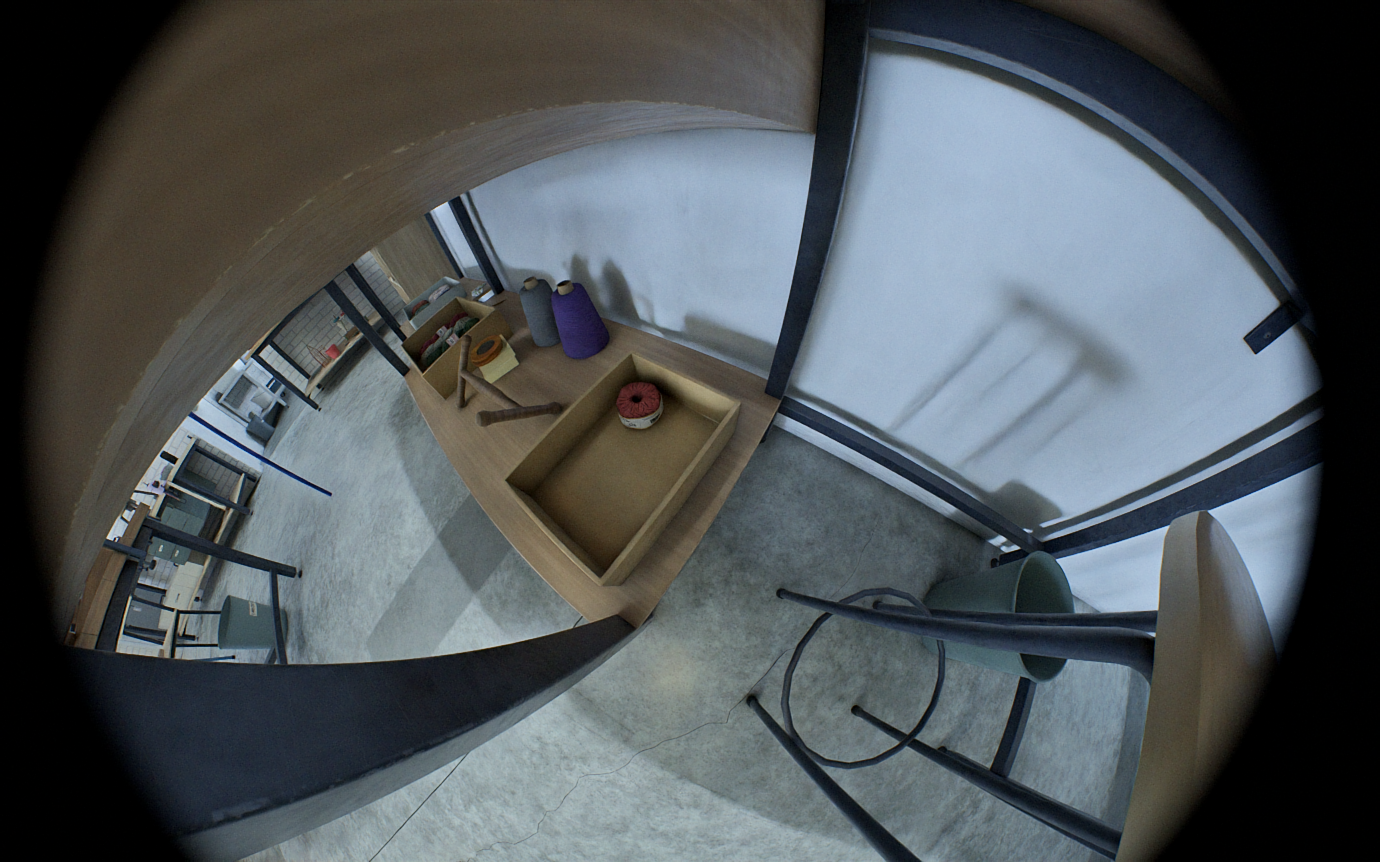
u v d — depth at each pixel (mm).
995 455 320
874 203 229
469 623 482
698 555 565
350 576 515
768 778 263
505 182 526
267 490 761
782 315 467
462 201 686
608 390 511
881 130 153
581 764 301
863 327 378
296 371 1067
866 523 550
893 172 184
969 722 201
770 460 673
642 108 60
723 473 459
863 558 507
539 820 196
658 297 620
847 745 273
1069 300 109
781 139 229
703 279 508
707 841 177
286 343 915
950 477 435
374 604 475
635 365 539
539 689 101
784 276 403
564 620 498
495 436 548
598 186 436
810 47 78
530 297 582
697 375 586
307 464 844
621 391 495
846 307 374
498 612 503
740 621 476
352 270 475
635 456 483
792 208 304
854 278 329
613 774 290
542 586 542
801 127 137
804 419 535
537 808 217
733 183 319
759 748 309
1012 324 192
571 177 440
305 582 466
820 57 94
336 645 363
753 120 112
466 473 501
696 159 312
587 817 217
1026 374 208
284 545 546
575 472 475
